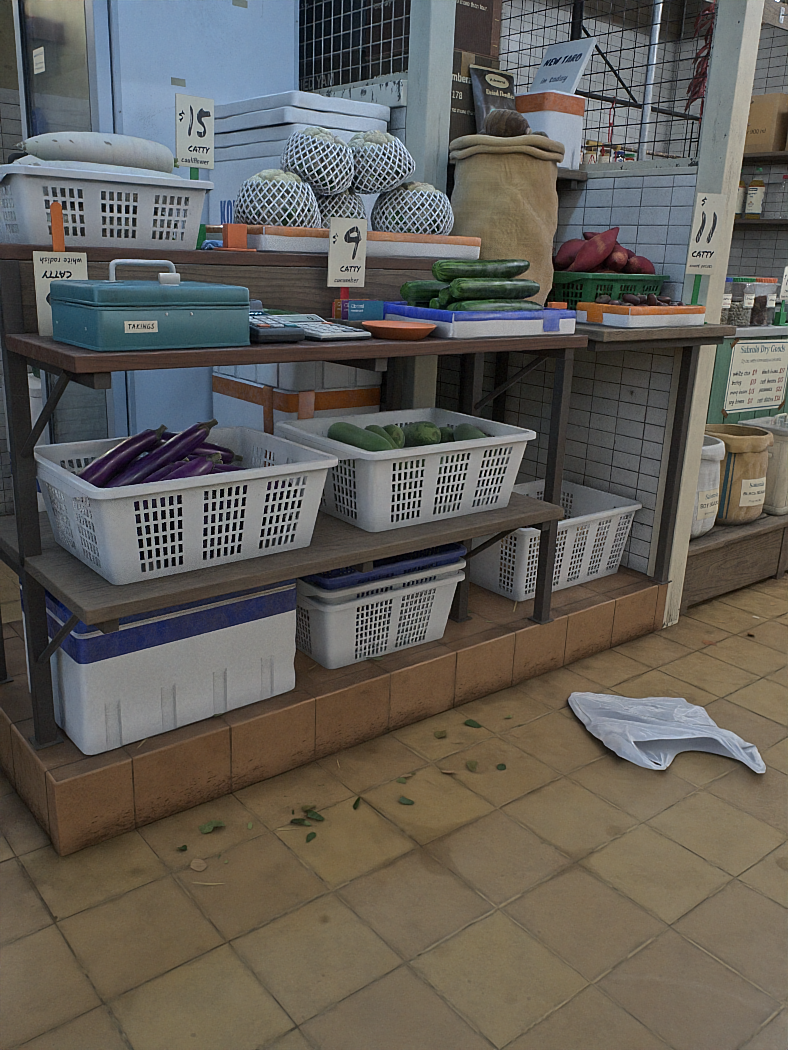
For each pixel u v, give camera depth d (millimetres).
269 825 1691
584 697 2184
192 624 1688
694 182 2376
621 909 1510
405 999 1310
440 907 1497
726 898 1547
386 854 1624
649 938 1448
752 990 1352
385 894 1522
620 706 2143
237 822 1696
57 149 1498
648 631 2624
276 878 1550
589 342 2058
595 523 2526
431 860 1612
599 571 2629
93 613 1340
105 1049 1209
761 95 4751
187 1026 1250
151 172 1572
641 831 1719
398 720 2041
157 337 1301
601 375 2707
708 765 1955
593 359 2721
